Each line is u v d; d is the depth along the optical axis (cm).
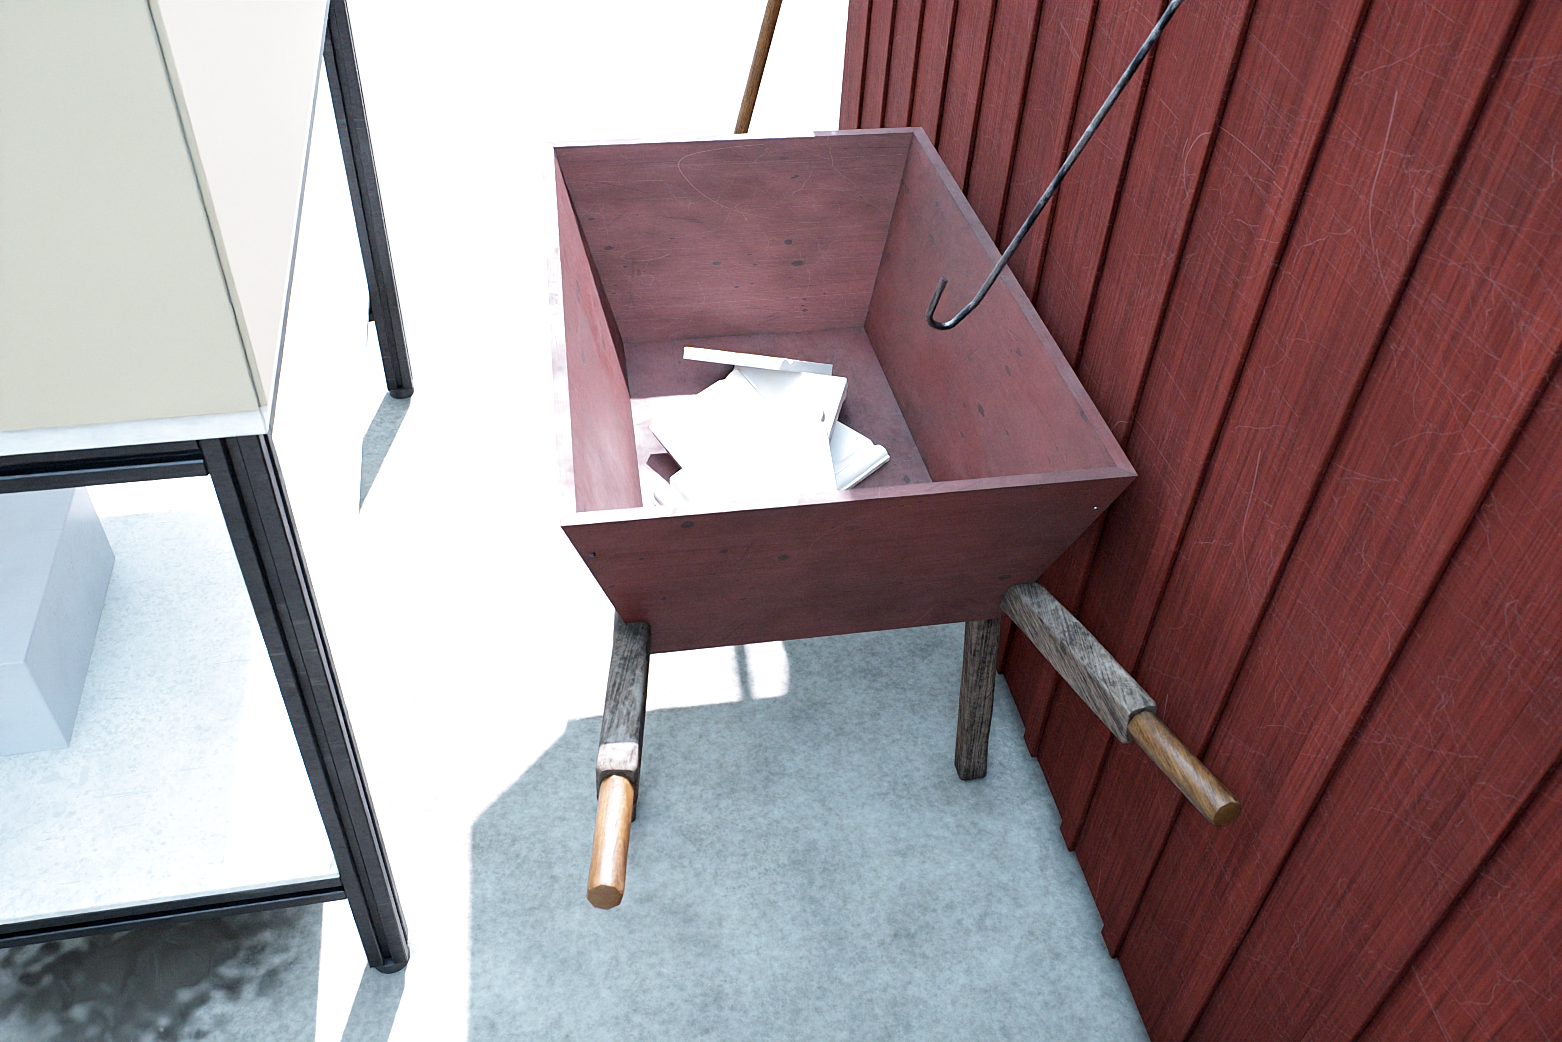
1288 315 115.9
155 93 85.4
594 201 189.5
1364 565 108.1
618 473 159.4
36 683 151.1
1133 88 139.7
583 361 158.8
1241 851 132.8
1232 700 131.9
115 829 151.0
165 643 172.0
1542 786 90.2
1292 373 116.1
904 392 186.9
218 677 168.2
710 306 197.2
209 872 147.4
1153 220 139.6
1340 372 107.7
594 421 154.1
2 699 151.4
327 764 137.1
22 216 89.2
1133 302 146.0
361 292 234.6
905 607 154.3
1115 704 135.5
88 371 98.0
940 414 176.3
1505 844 94.4
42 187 88.1
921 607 155.0
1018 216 178.4
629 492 162.9
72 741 159.8
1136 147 142.0
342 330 225.8
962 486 135.5
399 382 249.2
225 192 96.2
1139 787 155.8
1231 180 123.3
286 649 123.6
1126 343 148.7
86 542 172.1
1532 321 86.3
